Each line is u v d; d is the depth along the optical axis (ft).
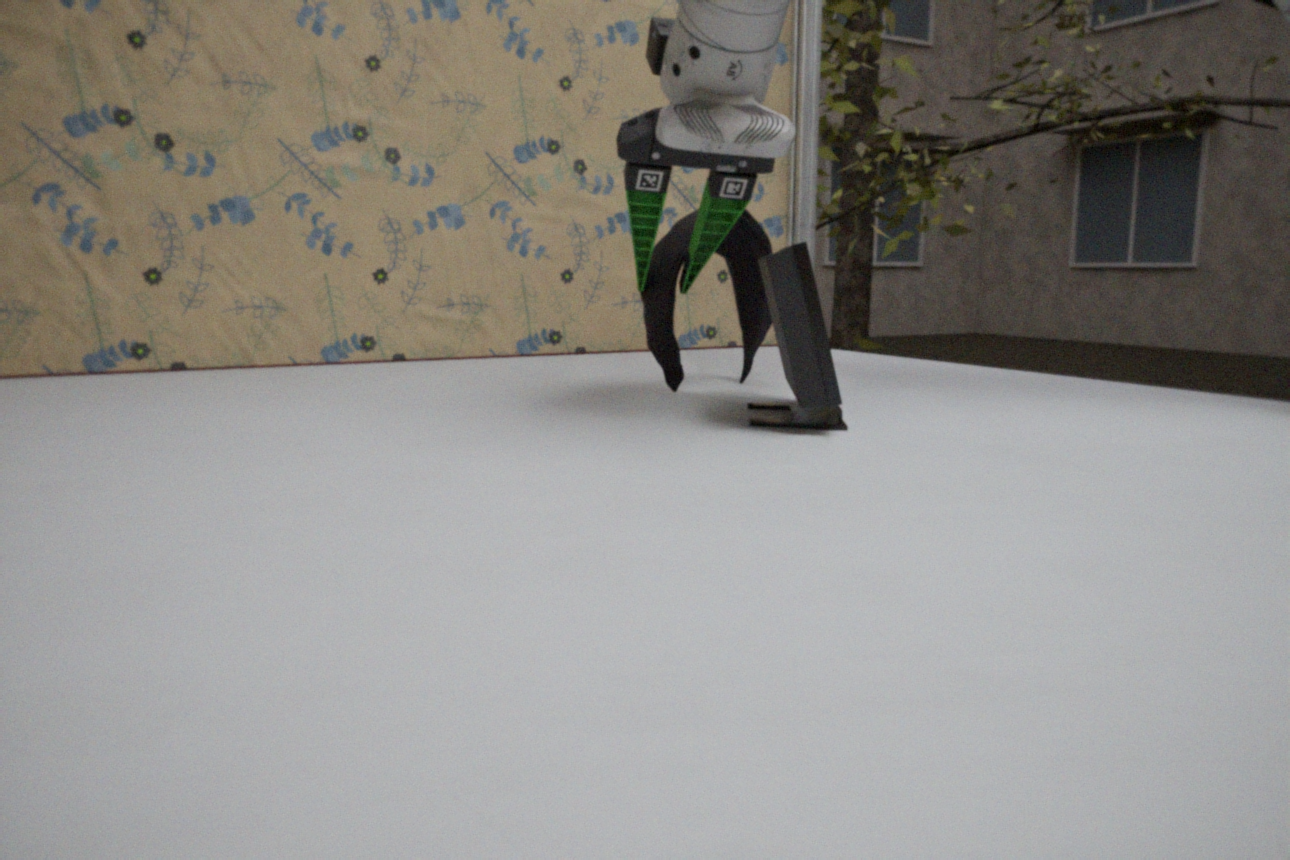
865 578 1.121
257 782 0.668
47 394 2.695
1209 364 31.012
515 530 1.319
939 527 1.346
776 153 2.089
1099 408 2.528
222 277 3.331
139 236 3.191
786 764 0.698
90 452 1.854
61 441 1.970
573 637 0.937
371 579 1.108
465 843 0.599
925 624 0.976
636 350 4.160
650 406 2.520
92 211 3.116
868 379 3.172
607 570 1.146
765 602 1.039
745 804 0.645
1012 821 0.626
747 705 0.792
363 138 3.494
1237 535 1.310
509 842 0.601
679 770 0.689
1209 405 2.597
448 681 0.835
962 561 1.188
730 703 0.796
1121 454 1.891
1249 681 0.841
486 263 3.783
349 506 1.446
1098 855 0.589
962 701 0.801
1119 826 0.620
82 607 1.009
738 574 1.134
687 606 1.025
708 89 2.092
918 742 0.731
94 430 2.105
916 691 0.820
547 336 3.950
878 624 0.975
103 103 3.090
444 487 1.576
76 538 1.266
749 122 2.050
